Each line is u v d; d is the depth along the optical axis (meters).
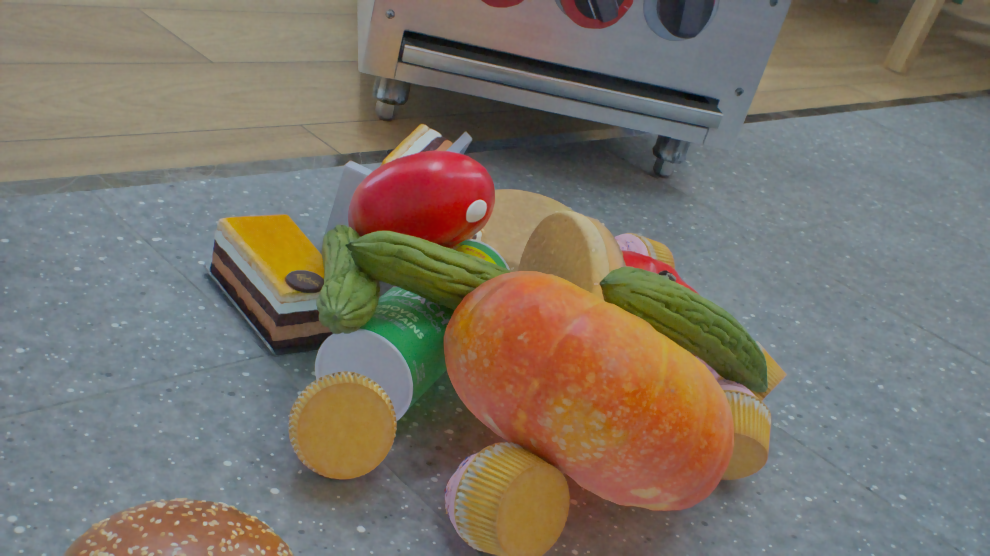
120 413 0.654
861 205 1.336
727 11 1.103
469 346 0.619
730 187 1.278
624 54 1.113
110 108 1.030
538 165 1.186
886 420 0.882
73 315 0.729
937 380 0.968
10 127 0.944
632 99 1.111
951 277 1.196
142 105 1.055
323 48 1.347
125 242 0.826
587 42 1.103
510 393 0.600
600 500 0.695
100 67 1.110
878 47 2.219
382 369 0.680
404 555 0.608
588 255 0.756
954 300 1.141
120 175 0.917
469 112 1.280
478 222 0.768
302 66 1.270
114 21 1.237
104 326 0.726
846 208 1.313
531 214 0.934
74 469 0.604
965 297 1.155
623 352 0.589
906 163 1.542
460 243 0.817
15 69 1.052
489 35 1.090
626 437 0.590
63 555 0.515
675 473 0.613
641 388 0.584
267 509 0.613
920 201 1.408
